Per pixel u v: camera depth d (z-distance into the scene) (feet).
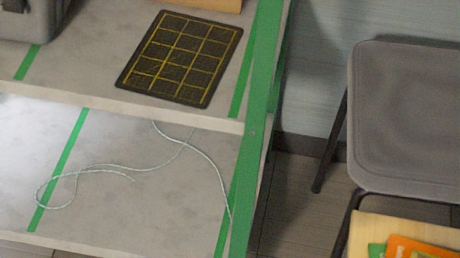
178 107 5.549
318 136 7.842
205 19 6.229
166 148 7.250
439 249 5.275
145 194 6.863
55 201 6.738
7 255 6.926
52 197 6.765
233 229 6.081
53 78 5.650
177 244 6.530
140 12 6.240
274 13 4.942
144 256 6.429
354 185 7.783
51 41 5.920
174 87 5.671
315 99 7.592
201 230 6.646
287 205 7.545
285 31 7.131
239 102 5.630
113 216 6.676
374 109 6.048
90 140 7.245
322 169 7.477
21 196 6.747
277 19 4.964
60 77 5.663
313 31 7.167
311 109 7.667
